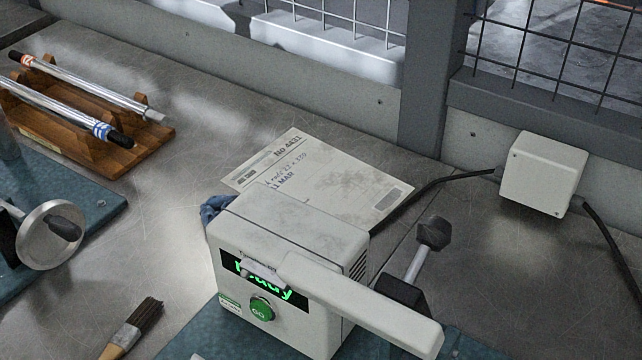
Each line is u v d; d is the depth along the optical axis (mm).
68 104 928
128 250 725
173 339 619
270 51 937
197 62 1053
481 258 706
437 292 672
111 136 798
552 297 664
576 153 700
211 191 798
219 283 615
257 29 905
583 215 788
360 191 792
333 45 840
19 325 649
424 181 805
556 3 1084
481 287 676
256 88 1005
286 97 977
